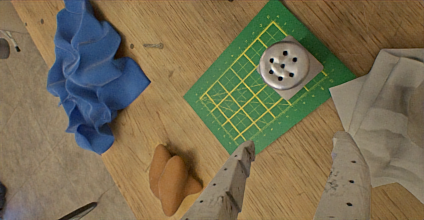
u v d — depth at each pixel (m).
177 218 0.374
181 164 0.315
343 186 0.081
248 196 0.314
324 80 0.253
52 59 0.459
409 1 0.217
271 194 0.300
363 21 0.234
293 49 0.174
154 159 0.347
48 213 2.229
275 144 0.289
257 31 0.277
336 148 0.098
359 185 0.080
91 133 0.389
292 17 0.259
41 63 1.964
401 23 0.222
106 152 0.426
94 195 1.889
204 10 0.307
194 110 0.329
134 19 0.358
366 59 0.237
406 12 0.219
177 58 0.334
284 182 0.291
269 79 0.185
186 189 0.335
